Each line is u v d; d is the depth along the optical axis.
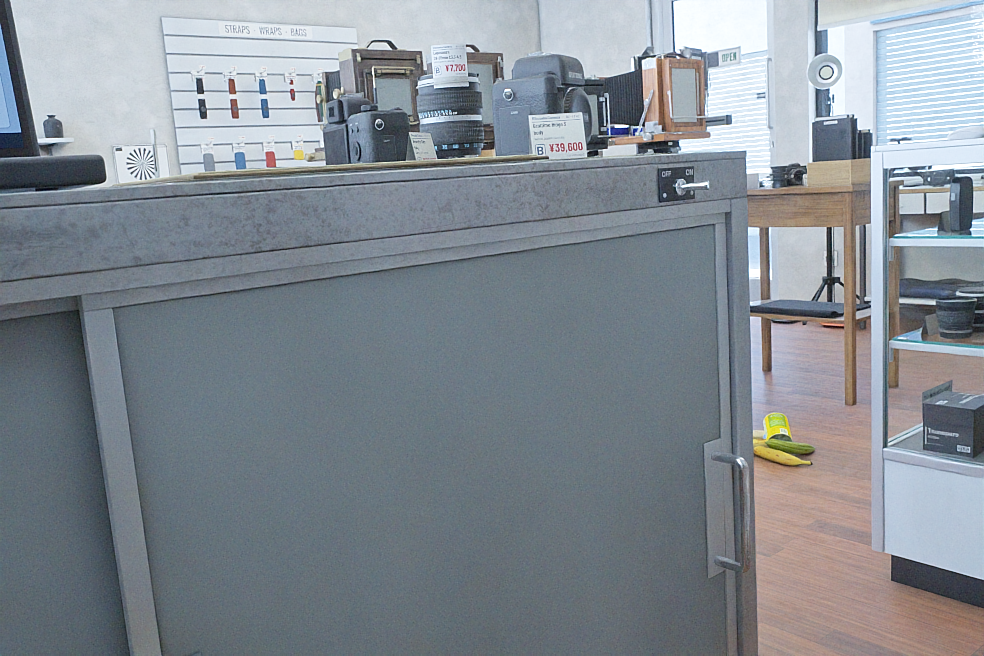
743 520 0.875
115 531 0.529
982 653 1.644
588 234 0.758
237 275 0.563
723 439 0.904
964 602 1.831
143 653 0.545
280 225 0.572
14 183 0.493
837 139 3.212
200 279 0.544
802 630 1.770
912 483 1.854
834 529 2.236
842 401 3.389
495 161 0.714
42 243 0.485
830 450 2.836
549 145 0.819
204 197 0.539
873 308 1.853
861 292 4.727
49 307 0.511
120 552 0.532
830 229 5.042
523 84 0.841
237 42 5.260
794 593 1.922
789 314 3.477
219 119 5.229
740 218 0.880
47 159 0.501
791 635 1.754
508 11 6.556
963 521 1.786
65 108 4.725
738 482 0.874
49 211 0.486
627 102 3.138
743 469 0.866
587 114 0.915
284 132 5.494
